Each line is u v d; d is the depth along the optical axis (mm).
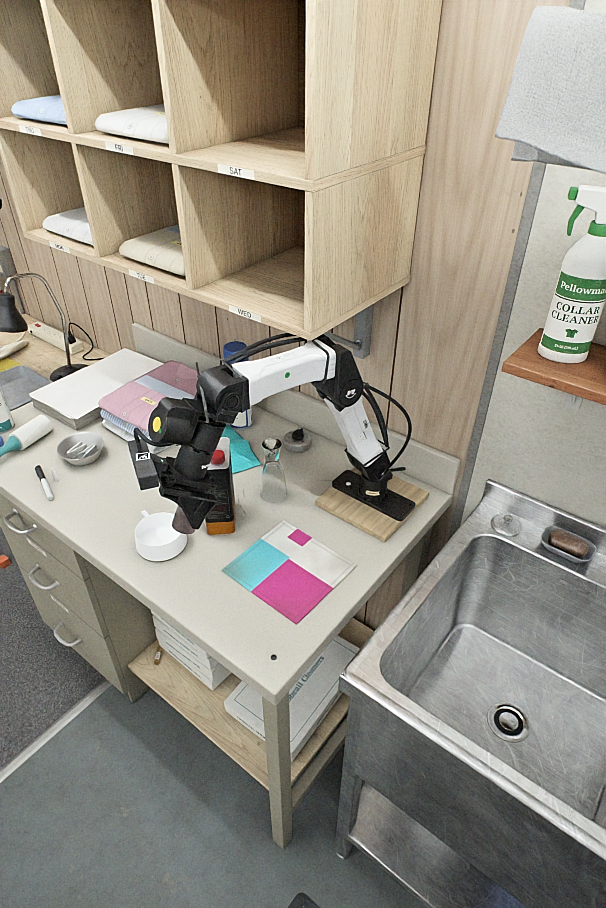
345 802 1358
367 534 1319
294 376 1016
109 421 1590
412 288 1235
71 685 1986
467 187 1062
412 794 1090
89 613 1652
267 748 1279
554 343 985
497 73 945
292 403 1621
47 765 1780
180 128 988
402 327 1299
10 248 2243
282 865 1575
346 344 1308
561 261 1024
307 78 786
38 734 1855
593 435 1145
